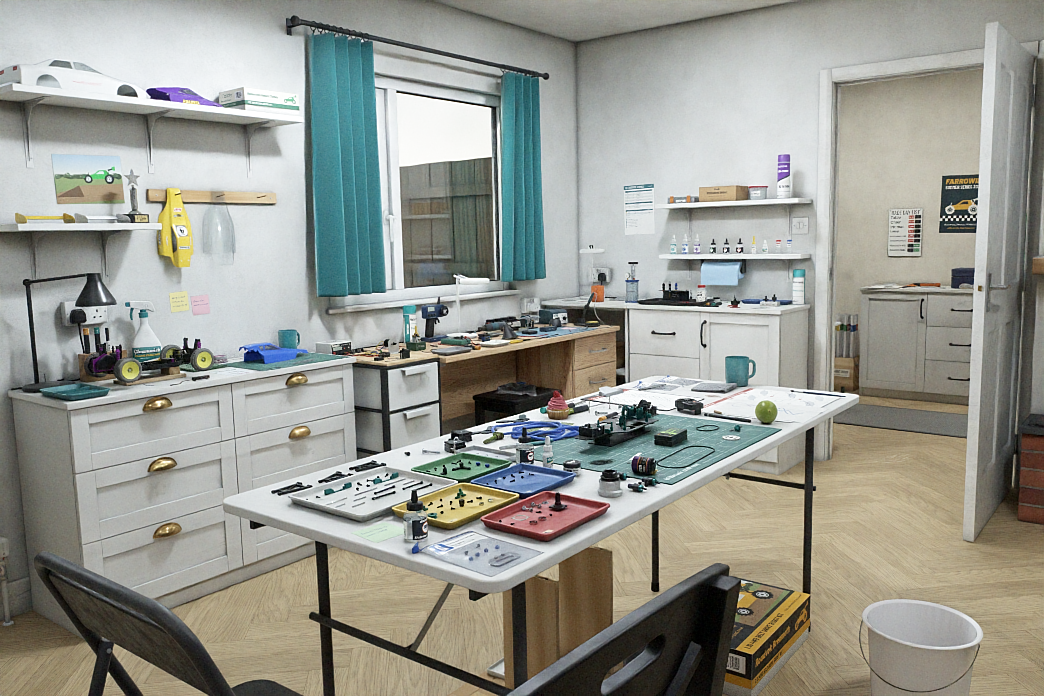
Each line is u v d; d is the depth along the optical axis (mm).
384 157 4255
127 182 3170
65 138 2988
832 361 4643
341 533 1523
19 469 2915
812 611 2844
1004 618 2763
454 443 2014
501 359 4684
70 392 2762
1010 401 3979
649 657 826
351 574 3241
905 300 6205
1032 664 2471
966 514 3420
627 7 4549
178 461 2927
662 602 818
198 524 3001
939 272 6428
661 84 5024
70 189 3010
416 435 3634
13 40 2839
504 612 2296
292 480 1866
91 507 2701
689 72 4908
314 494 1743
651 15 4727
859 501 3978
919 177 6438
